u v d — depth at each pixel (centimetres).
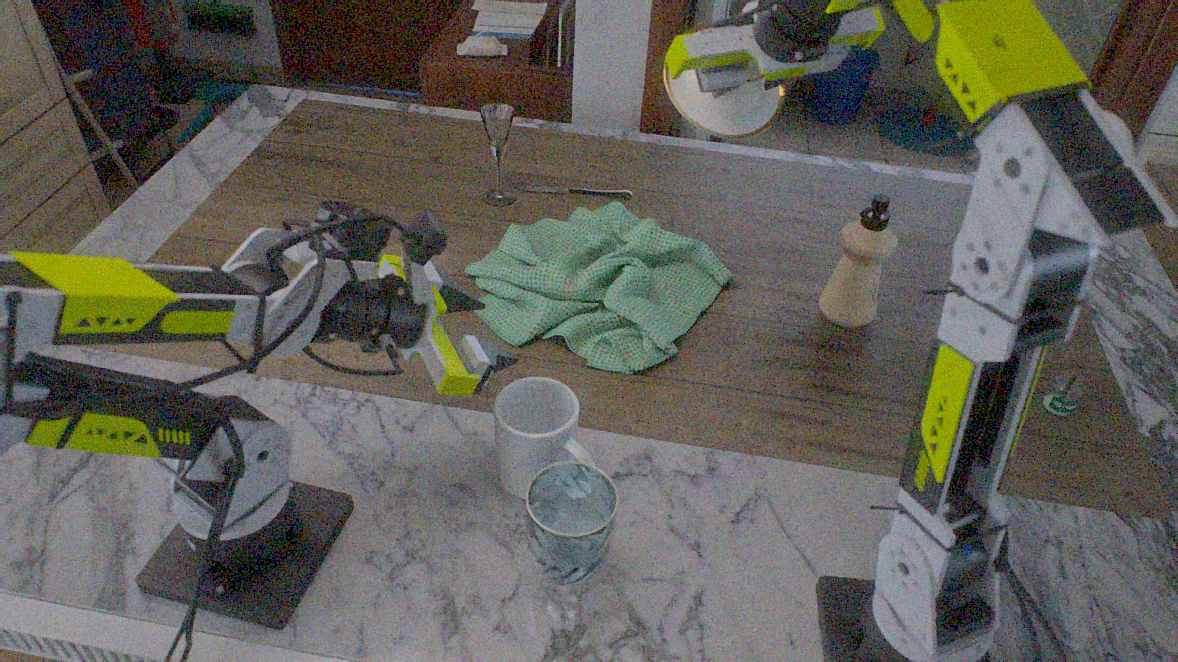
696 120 80.5
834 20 63.7
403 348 79.4
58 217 233.3
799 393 98.4
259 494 71.8
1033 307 54.6
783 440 92.7
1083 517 87.1
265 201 122.0
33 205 222.7
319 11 329.8
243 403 71.4
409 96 348.5
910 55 353.8
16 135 213.8
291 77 348.6
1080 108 48.3
